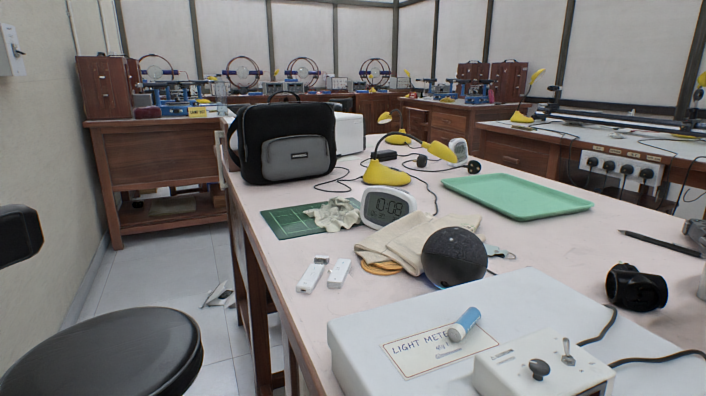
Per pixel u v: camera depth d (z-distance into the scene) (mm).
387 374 345
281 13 5368
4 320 1291
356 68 6003
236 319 1950
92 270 2299
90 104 2449
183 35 4975
